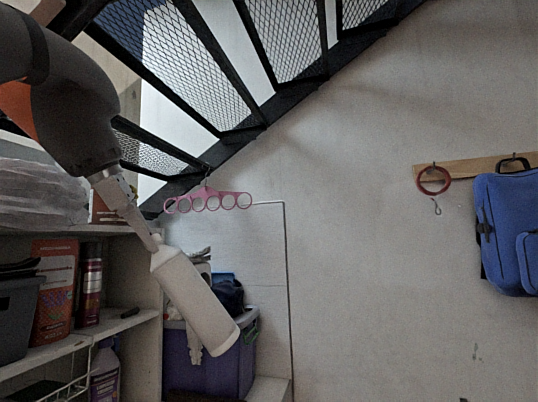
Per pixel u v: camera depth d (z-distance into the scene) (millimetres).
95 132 417
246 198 1168
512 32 943
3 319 491
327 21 1164
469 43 980
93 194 755
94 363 754
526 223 730
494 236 772
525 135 888
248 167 1186
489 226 773
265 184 1150
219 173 1226
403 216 965
